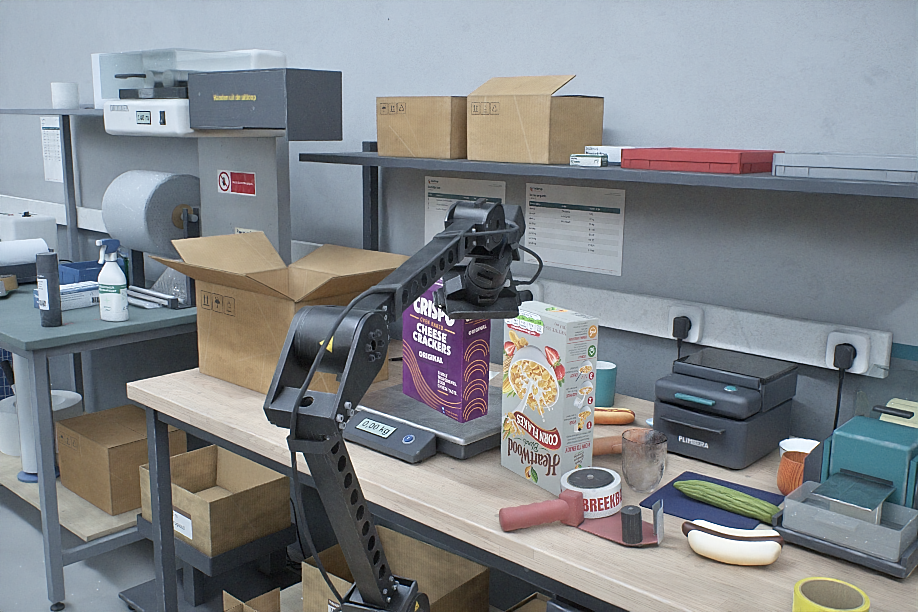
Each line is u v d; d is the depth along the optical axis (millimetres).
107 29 3707
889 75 1725
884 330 1797
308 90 2117
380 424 1835
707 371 1798
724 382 1777
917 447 1391
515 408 1677
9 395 4487
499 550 1453
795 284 1906
